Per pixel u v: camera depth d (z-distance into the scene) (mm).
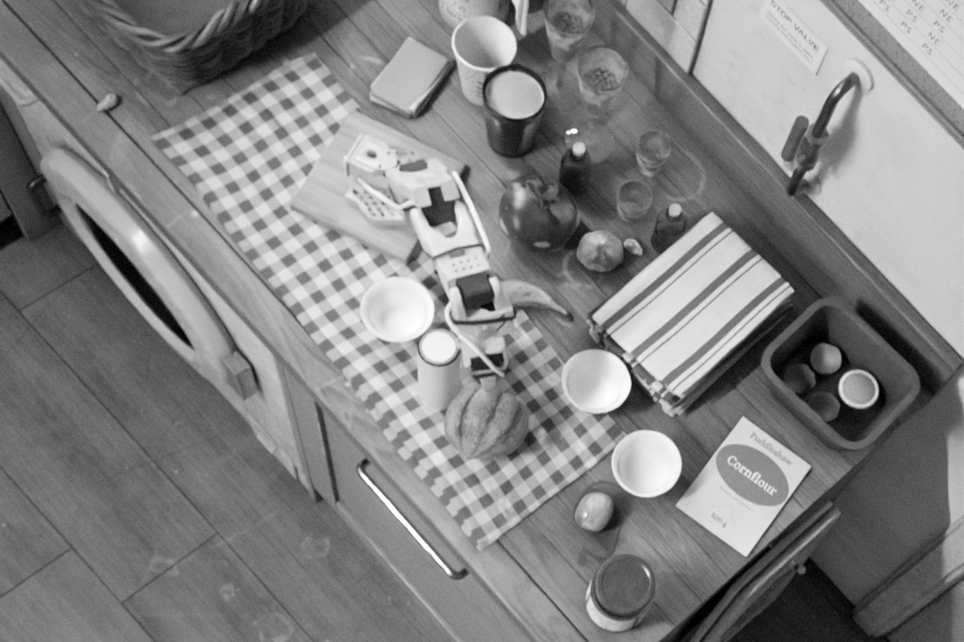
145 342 2754
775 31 1841
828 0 1693
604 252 1986
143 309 2461
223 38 1914
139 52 1929
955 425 2133
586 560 1881
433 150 2006
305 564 2680
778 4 1800
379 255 1957
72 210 2350
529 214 1948
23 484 2626
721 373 1992
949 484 2263
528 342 1961
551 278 2002
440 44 2086
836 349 2031
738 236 2014
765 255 2085
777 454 1982
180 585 2623
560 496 1902
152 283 2190
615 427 1947
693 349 1939
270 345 1892
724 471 1958
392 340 1867
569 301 1996
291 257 1929
